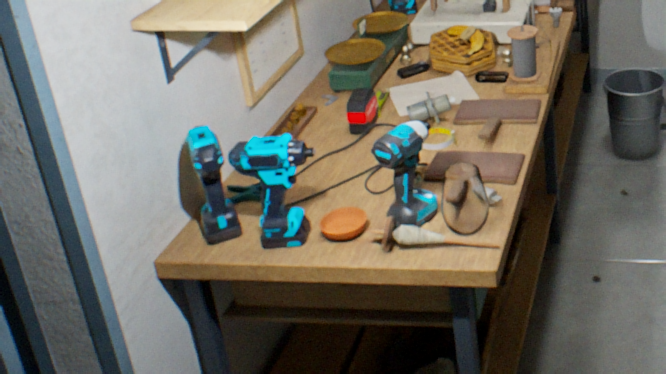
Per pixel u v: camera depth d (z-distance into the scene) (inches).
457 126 82.87
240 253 65.68
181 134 69.01
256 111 81.30
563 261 114.56
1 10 51.44
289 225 65.77
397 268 63.58
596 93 159.23
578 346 100.16
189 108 70.14
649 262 113.79
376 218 69.32
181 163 69.02
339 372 80.03
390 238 64.41
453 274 63.35
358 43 93.40
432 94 88.98
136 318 63.30
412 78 92.98
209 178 65.67
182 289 67.97
